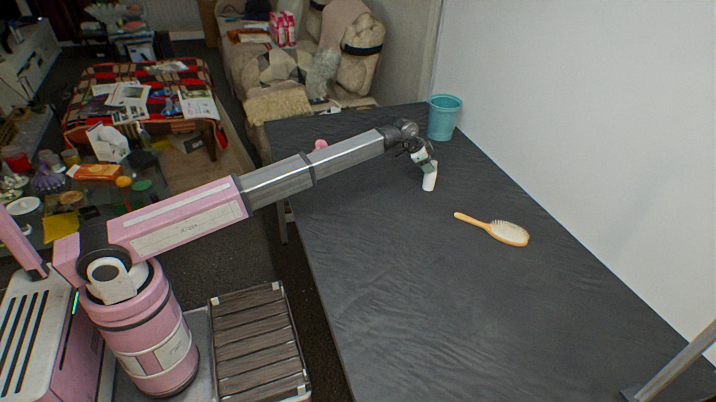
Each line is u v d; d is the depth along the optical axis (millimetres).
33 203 2006
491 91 1634
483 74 1663
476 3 1623
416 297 1142
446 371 975
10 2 4067
